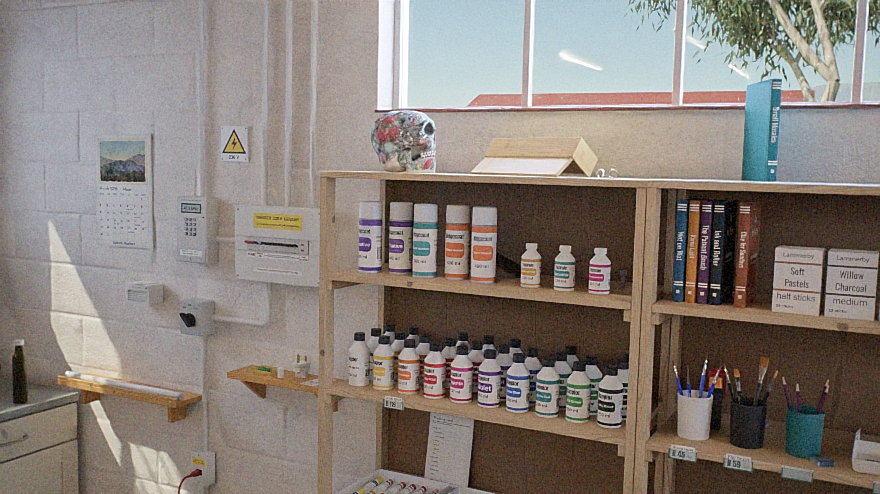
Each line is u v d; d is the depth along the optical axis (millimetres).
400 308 2652
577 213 2361
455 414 2192
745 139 2114
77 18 3250
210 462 3060
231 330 3005
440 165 2568
